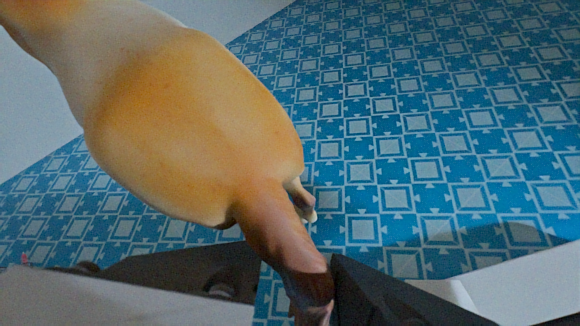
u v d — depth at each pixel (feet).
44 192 1.377
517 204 0.907
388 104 1.254
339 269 0.343
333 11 1.777
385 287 0.279
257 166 0.261
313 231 0.993
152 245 1.091
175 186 0.253
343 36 1.607
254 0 1.772
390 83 1.324
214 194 0.257
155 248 1.081
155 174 0.249
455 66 1.302
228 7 1.698
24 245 1.216
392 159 1.092
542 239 0.838
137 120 0.240
